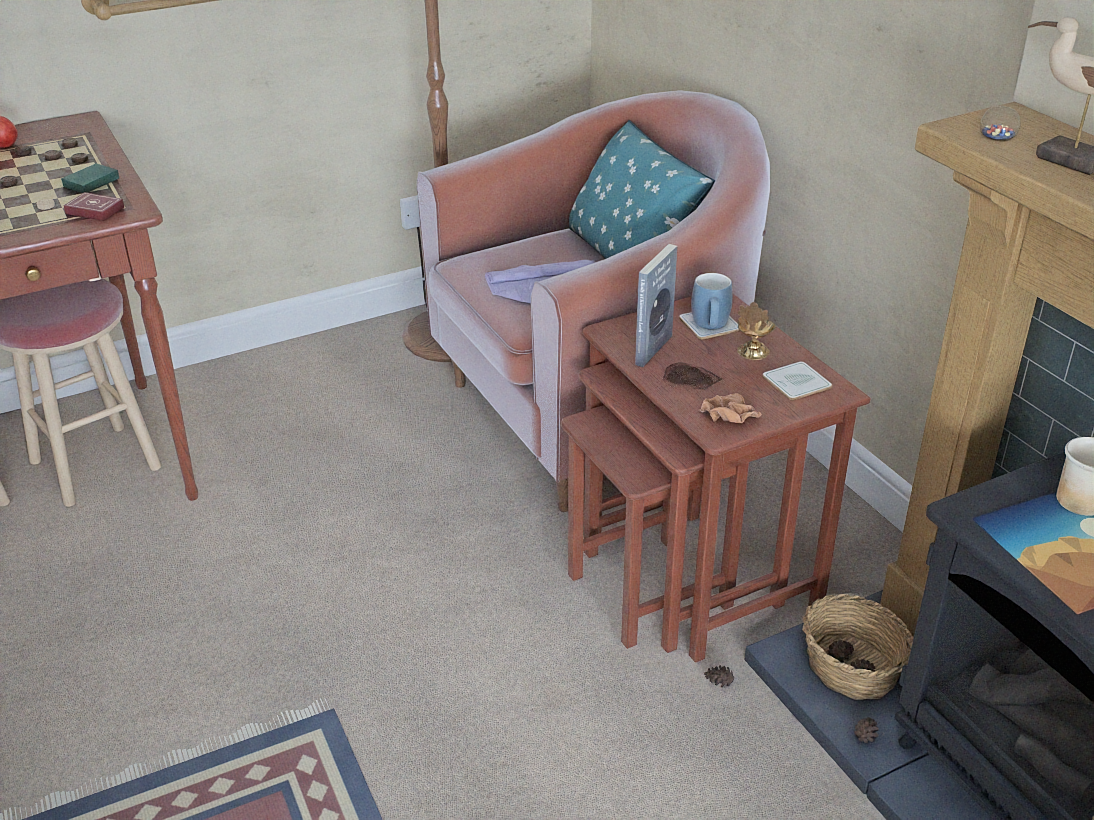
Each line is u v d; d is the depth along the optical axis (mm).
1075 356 1982
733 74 2875
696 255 2537
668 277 2311
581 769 2225
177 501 2865
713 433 2152
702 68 2982
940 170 2360
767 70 2755
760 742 2272
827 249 2736
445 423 3112
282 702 2361
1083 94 1866
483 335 2708
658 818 2138
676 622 2415
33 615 2563
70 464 2986
